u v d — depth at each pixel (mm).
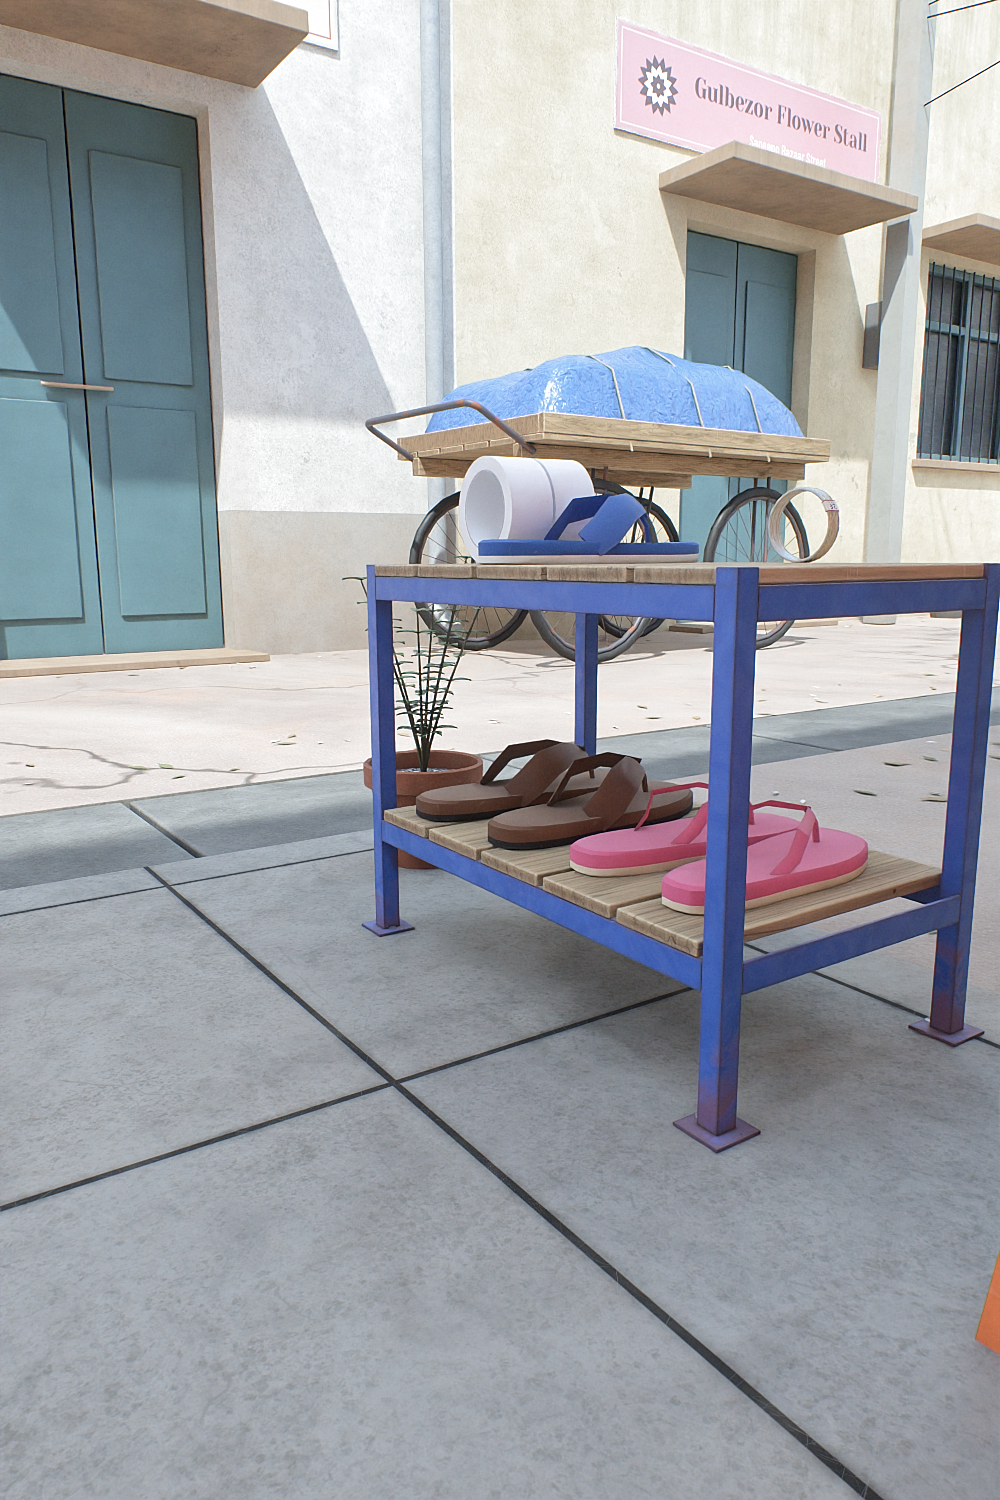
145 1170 699
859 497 6340
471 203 4589
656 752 2180
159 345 4054
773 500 4390
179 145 3996
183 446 4163
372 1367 528
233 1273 597
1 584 3872
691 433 3924
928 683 3291
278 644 4400
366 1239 626
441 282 4461
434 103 4316
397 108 4334
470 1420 495
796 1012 933
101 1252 616
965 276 6684
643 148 5058
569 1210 653
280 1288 585
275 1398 508
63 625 4026
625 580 748
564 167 4826
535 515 1016
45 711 2807
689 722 2554
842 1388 512
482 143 4575
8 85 3654
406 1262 606
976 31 6289
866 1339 544
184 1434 488
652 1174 690
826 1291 580
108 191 3872
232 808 1717
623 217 5054
